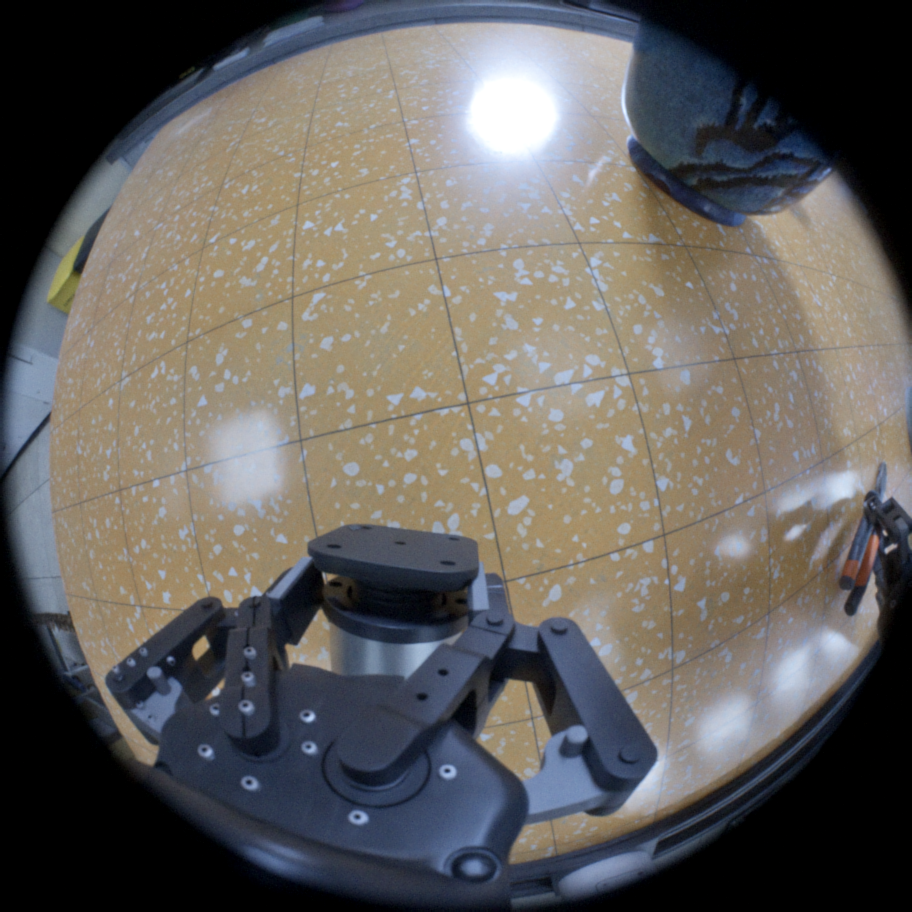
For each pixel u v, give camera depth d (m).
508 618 0.096
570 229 0.203
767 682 0.161
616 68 0.253
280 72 0.263
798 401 0.188
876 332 0.201
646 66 0.103
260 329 0.196
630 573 0.177
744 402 0.188
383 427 0.187
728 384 0.190
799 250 0.210
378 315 0.195
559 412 0.188
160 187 0.228
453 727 0.057
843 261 0.214
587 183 0.209
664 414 0.187
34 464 1.051
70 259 0.597
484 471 0.184
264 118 0.235
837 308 0.202
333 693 0.064
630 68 0.120
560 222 0.204
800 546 0.175
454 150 0.214
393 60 0.249
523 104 0.226
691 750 0.156
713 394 0.189
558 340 0.193
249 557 0.179
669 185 0.200
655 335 0.193
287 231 0.206
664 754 0.157
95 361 0.198
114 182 0.566
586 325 0.194
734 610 0.171
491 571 0.178
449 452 0.185
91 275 0.216
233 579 0.177
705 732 0.158
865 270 0.217
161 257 0.209
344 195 0.209
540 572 0.178
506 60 0.246
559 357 0.191
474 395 0.189
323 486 0.184
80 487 0.183
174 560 0.178
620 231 0.203
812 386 0.190
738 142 0.104
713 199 0.176
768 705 0.157
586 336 0.193
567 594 0.176
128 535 0.179
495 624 0.093
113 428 0.189
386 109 0.226
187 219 0.214
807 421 0.187
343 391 0.190
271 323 0.196
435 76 0.237
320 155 0.217
